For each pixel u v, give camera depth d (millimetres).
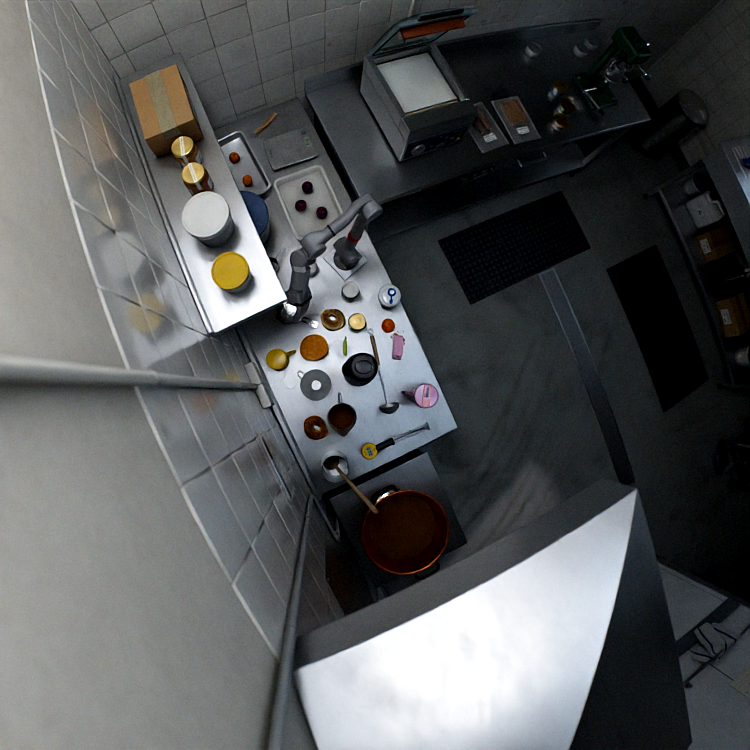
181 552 452
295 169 1760
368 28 1490
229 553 583
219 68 1386
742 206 2068
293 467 1526
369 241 1792
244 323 1742
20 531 233
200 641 388
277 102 1764
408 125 1535
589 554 569
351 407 1653
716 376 2932
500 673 499
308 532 1122
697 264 2695
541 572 572
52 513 274
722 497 2948
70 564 267
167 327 774
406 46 1508
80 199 551
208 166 1143
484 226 2724
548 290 2771
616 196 2837
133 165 974
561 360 2782
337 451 1748
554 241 2774
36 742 157
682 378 2886
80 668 222
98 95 835
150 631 320
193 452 635
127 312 597
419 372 1813
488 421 2730
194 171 1046
